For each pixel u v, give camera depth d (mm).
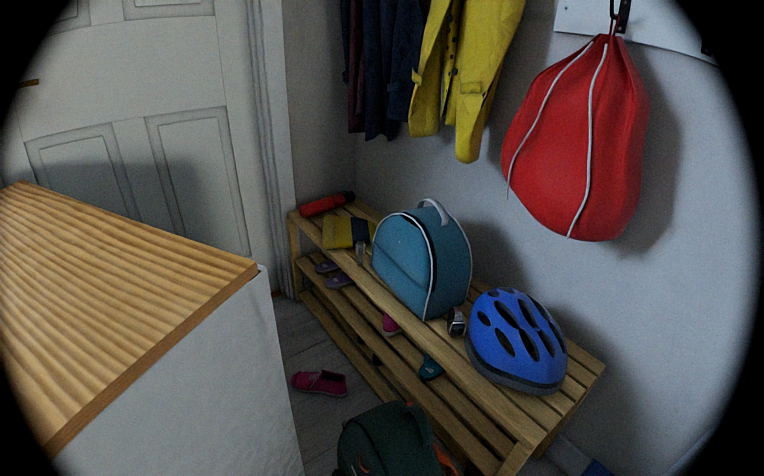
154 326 349
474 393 677
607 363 754
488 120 840
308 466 939
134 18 821
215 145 1123
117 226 521
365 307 1163
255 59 1028
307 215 1240
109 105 878
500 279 960
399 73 939
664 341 632
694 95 479
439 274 781
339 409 1100
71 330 333
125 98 896
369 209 1341
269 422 606
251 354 501
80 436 260
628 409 732
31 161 817
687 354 596
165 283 410
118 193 1005
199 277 424
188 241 492
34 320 337
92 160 919
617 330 715
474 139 771
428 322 834
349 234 1118
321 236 1154
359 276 977
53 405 256
